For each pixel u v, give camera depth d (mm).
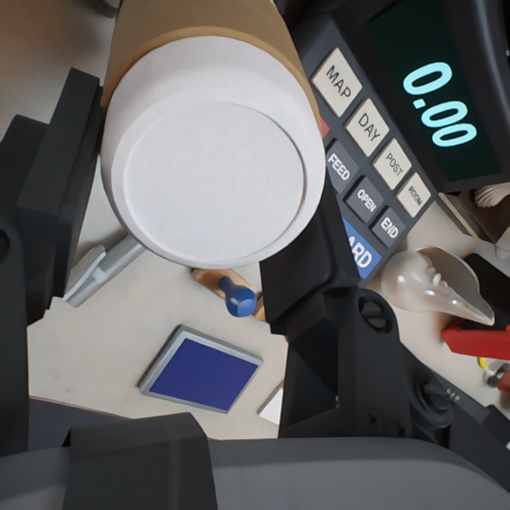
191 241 74
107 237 267
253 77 56
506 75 243
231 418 403
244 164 64
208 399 359
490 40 226
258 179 67
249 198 69
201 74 55
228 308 275
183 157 62
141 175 63
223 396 367
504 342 442
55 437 409
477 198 378
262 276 103
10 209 57
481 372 662
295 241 89
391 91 271
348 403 61
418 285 368
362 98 270
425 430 75
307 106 66
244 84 56
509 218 432
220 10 71
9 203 57
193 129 59
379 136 285
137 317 302
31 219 52
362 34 241
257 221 73
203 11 70
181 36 64
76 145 60
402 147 307
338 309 78
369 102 269
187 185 66
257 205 71
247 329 364
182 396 342
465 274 372
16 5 204
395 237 340
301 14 267
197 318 331
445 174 325
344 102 259
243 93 56
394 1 219
